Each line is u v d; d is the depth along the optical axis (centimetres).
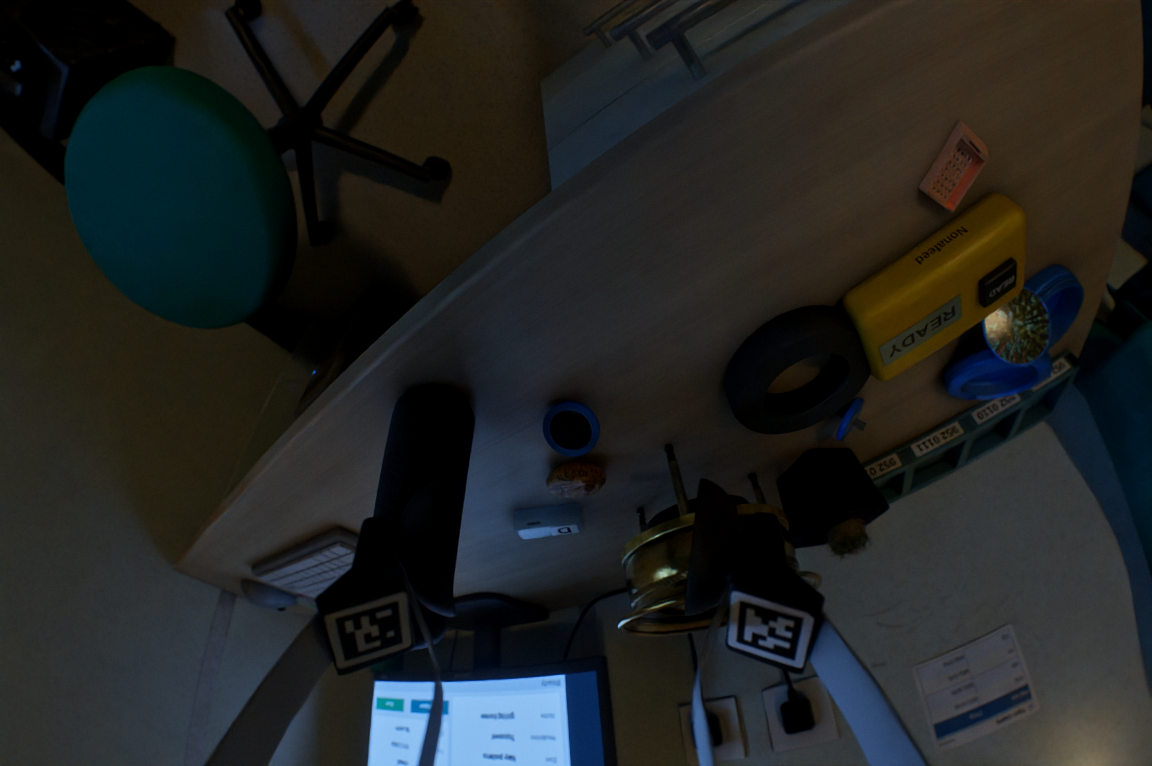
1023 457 35.2
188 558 48.6
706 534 9.6
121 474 54.5
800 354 20.6
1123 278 30.0
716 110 13.7
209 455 72.3
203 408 75.2
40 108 29.9
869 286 18.8
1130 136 10.2
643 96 24.9
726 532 9.8
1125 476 21.3
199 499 66.6
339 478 30.9
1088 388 26.5
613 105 27.8
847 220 17.1
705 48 23.7
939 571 36.9
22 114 29.0
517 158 81.1
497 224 92.0
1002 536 33.3
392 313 101.8
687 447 30.3
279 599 56.4
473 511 35.8
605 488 34.0
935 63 11.2
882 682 34.5
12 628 25.8
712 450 30.9
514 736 45.3
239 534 40.1
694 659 48.3
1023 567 29.8
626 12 60.6
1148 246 26.8
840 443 32.2
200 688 48.7
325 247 91.3
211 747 43.9
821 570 46.8
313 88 64.8
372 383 23.3
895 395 27.8
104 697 34.0
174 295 40.3
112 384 58.5
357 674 75.4
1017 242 14.3
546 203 18.0
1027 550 30.3
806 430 30.1
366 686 75.3
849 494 28.7
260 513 35.8
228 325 45.4
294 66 60.7
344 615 7.1
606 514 37.8
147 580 50.8
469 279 19.0
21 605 29.0
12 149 41.3
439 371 23.0
